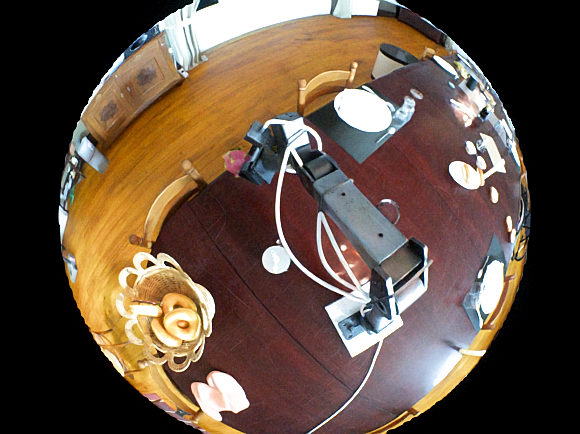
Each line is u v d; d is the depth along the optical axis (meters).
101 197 1.541
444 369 0.521
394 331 0.600
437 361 0.543
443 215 0.718
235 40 2.237
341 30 2.380
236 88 1.878
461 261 0.664
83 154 1.154
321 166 0.363
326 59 2.048
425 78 0.985
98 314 1.180
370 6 2.407
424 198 0.737
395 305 0.271
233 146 1.664
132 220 1.478
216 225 0.701
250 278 0.654
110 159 1.672
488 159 0.821
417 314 0.614
